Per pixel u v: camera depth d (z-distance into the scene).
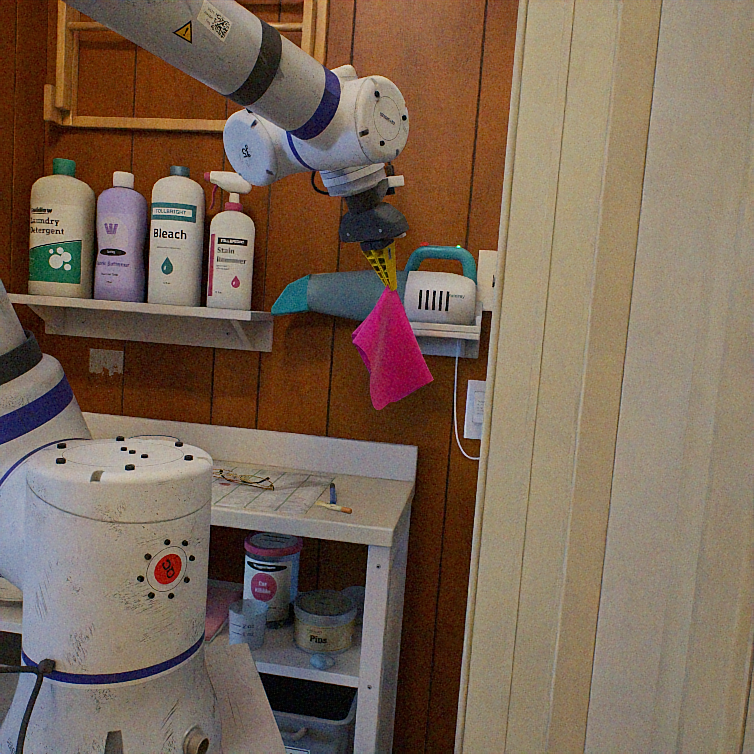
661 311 0.476
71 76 1.353
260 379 1.365
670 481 0.484
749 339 0.356
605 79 0.486
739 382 0.363
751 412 0.349
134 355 1.406
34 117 1.367
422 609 1.347
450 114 1.265
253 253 1.282
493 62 1.246
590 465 0.492
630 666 0.498
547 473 0.516
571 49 0.492
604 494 0.492
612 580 0.495
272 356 1.357
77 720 0.543
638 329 0.479
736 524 0.356
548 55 0.497
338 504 1.113
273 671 1.074
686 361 0.476
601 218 0.478
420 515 1.333
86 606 0.537
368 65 1.283
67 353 1.430
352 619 1.135
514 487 0.525
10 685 0.719
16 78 1.308
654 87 0.466
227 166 1.343
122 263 1.286
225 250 1.257
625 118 0.470
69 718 0.544
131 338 1.386
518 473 0.523
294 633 1.140
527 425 0.518
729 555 0.360
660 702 0.484
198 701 0.608
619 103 0.470
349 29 1.284
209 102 1.339
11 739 0.560
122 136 1.374
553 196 0.502
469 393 1.293
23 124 1.338
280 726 1.069
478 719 0.545
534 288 0.511
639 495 0.488
